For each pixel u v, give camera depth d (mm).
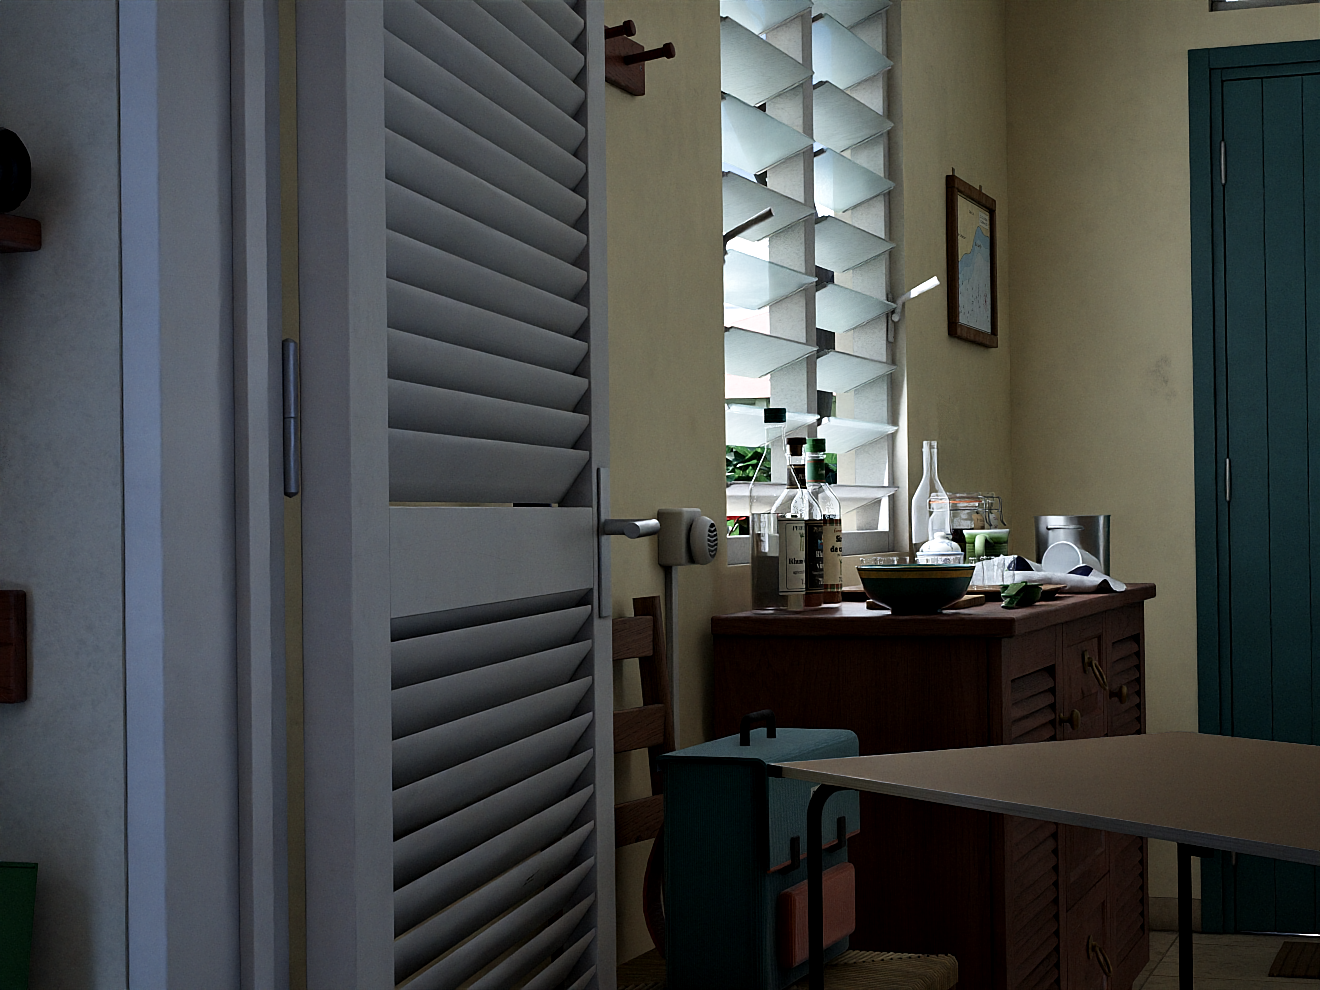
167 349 1408
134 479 1406
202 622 1441
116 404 1413
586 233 2285
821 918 2472
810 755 2845
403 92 1683
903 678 3357
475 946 1841
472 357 1859
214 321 1460
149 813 1401
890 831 3363
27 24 1436
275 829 1523
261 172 1498
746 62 3907
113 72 1415
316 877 1544
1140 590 4483
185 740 1420
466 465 1873
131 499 1406
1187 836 1937
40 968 1429
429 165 1752
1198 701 5587
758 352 3929
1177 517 5620
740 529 10765
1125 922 4421
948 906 3333
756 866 2708
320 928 1543
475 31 1911
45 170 1431
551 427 2152
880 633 3354
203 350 1447
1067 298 5714
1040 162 5739
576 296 2286
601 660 2310
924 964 2937
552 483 2201
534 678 2099
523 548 2004
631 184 3213
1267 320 5551
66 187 1426
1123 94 5671
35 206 1433
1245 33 5573
